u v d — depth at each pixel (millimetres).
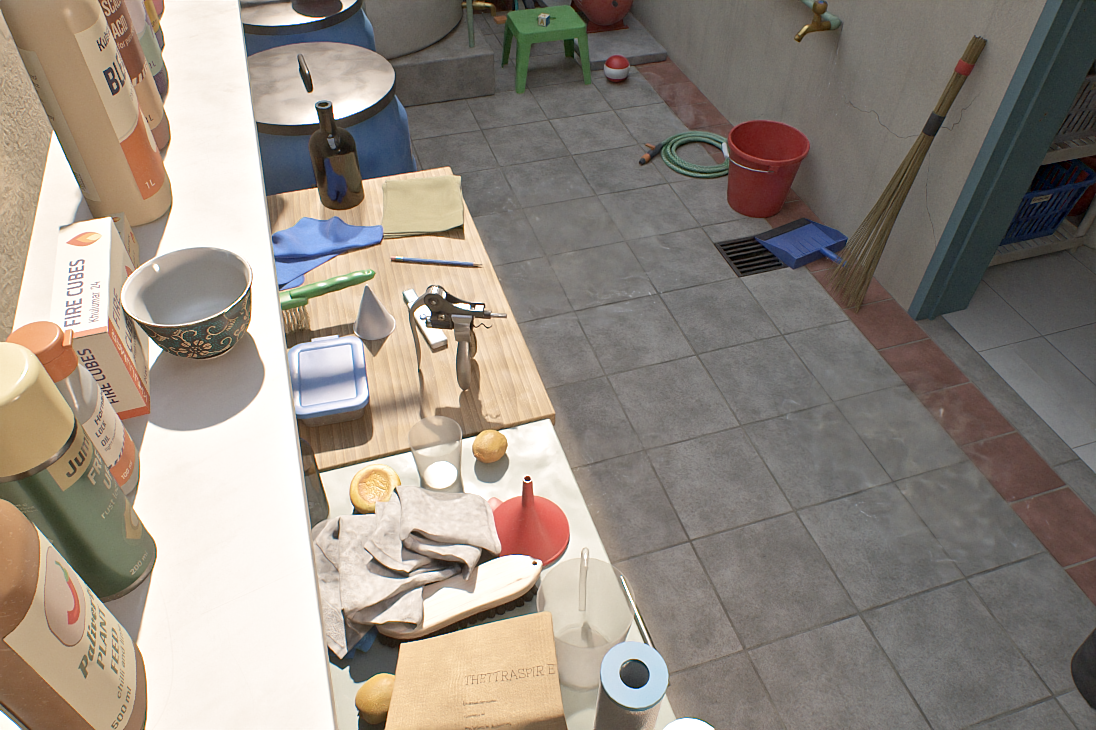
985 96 2159
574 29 3537
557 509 1123
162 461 539
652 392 2384
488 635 891
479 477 1181
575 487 1171
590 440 2253
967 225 2356
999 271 2803
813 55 2834
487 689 857
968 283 2563
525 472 1189
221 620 461
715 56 3493
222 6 1053
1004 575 1977
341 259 1530
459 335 1235
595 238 2902
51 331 445
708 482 2159
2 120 704
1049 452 2247
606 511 2090
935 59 2300
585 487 2142
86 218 726
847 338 2557
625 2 3858
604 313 2622
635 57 3825
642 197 3087
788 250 2863
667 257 2831
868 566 1989
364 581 988
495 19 3932
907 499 2130
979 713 1743
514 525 1069
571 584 1063
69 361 452
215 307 628
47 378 383
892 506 2114
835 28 2632
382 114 2012
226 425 561
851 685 1782
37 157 772
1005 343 2551
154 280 600
